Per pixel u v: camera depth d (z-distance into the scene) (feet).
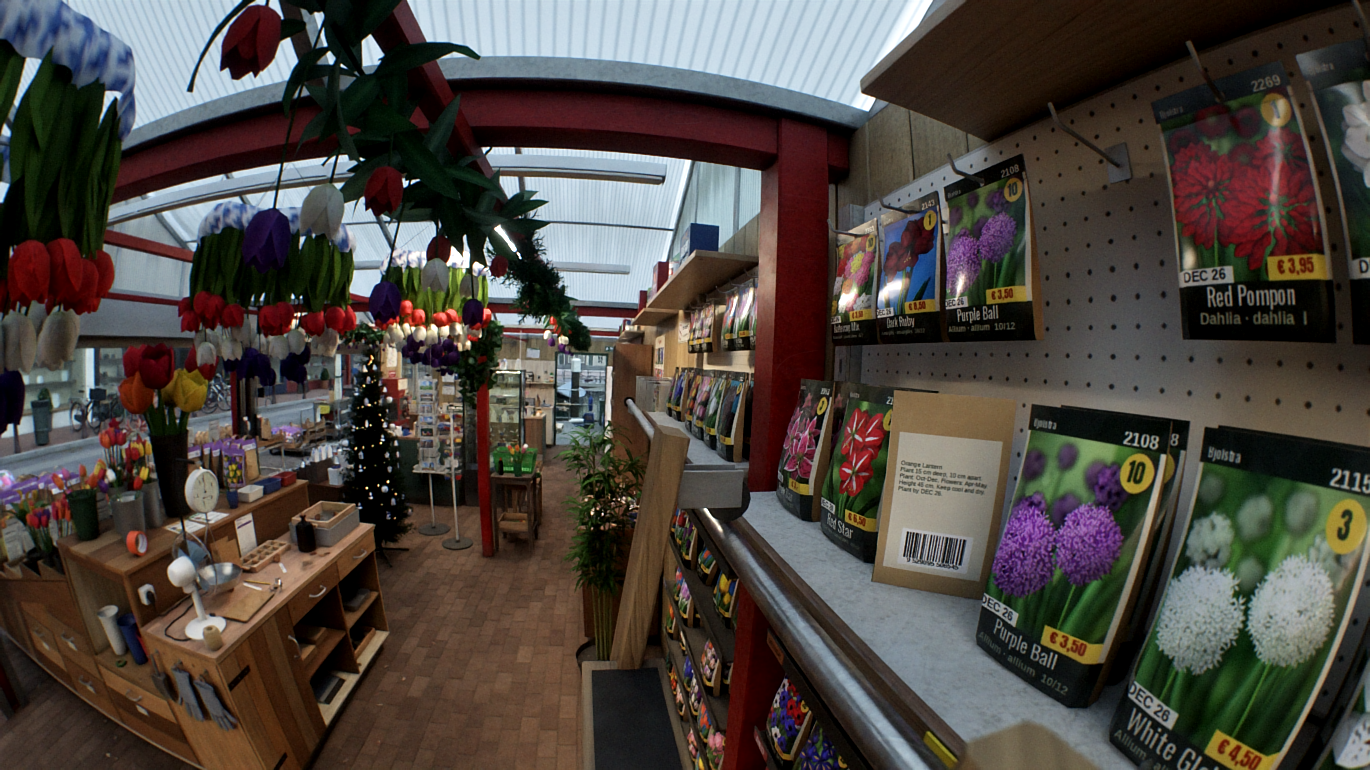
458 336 6.148
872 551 1.455
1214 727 0.280
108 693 2.082
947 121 1.308
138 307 5.239
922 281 1.499
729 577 3.122
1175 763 0.319
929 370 1.785
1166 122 0.565
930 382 1.778
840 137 2.495
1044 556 0.769
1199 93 0.454
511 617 10.066
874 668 0.847
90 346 4.024
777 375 2.478
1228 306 0.485
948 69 1.020
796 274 2.459
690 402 4.363
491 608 10.329
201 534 4.055
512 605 10.645
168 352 3.826
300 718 4.089
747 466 2.987
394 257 5.493
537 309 5.394
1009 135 1.252
